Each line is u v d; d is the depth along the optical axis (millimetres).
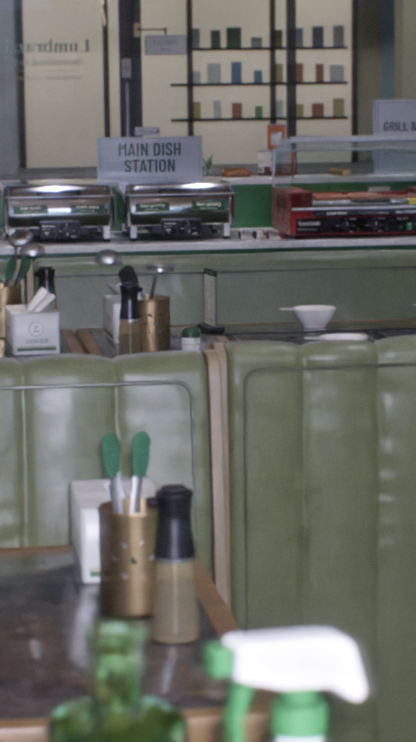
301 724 1130
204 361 3619
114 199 7574
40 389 3552
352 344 3766
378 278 6011
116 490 2519
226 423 3722
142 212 7110
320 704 1139
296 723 1130
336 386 3754
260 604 3791
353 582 3816
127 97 11281
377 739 3887
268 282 5966
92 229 7379
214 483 3594
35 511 3552
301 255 5993
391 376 3767
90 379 3564
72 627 2417
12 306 4902
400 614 3841
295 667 1127
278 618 3803
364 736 3871
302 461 3774
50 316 4762
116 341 4949
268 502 3765
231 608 3795
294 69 11446
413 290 6029
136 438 2477
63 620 2448
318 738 1141
